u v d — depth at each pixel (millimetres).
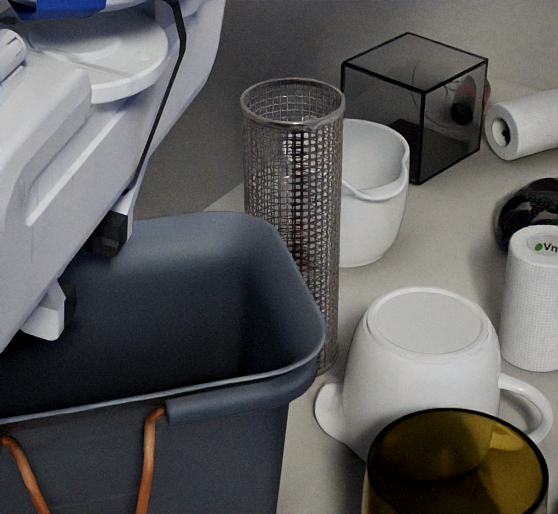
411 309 628
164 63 411
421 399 597
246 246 576
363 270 789
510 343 698
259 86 644
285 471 631
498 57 1069
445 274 785
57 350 580
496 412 627
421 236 824
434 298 636
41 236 384
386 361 600
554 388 687
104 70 398
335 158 635
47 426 475
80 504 514
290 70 1207
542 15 1027
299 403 677
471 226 835
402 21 1107
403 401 600
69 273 566
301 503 611
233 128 1287
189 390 469
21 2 372
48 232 389
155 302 582
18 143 350
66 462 492
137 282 576
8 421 454
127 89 397
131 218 498
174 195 1386
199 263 580
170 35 460
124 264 572
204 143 1321
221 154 1314
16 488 498
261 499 540
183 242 578
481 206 857
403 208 784
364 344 612
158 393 467
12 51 357
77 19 417
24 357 577
